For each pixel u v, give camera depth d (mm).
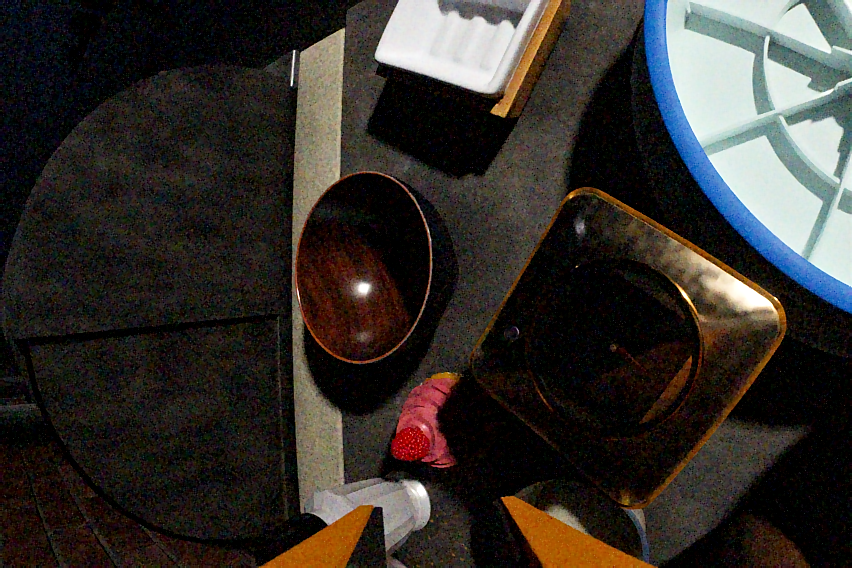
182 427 335
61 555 395
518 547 64
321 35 1810
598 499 241
